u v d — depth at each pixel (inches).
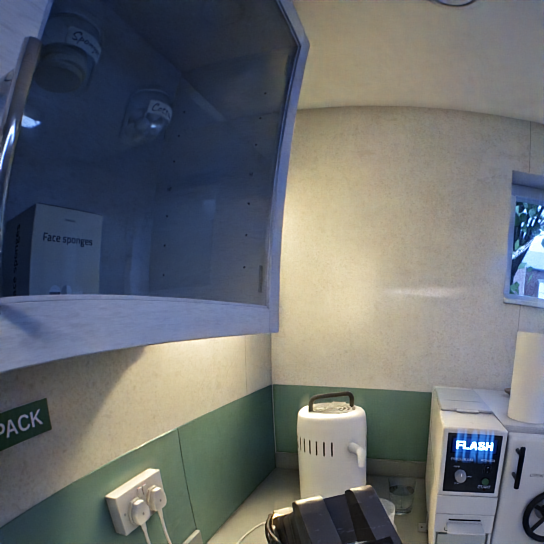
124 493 20.87
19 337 5.25
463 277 48.74
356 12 19.81
